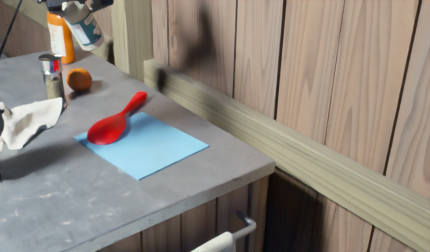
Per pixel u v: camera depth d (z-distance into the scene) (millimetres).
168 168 924
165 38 1423
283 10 1030
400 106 866
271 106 1137
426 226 844
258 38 1110
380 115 904
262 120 1134
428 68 805
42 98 1201
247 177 921
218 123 1258
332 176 989
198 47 1306
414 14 798
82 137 1022
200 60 1312
